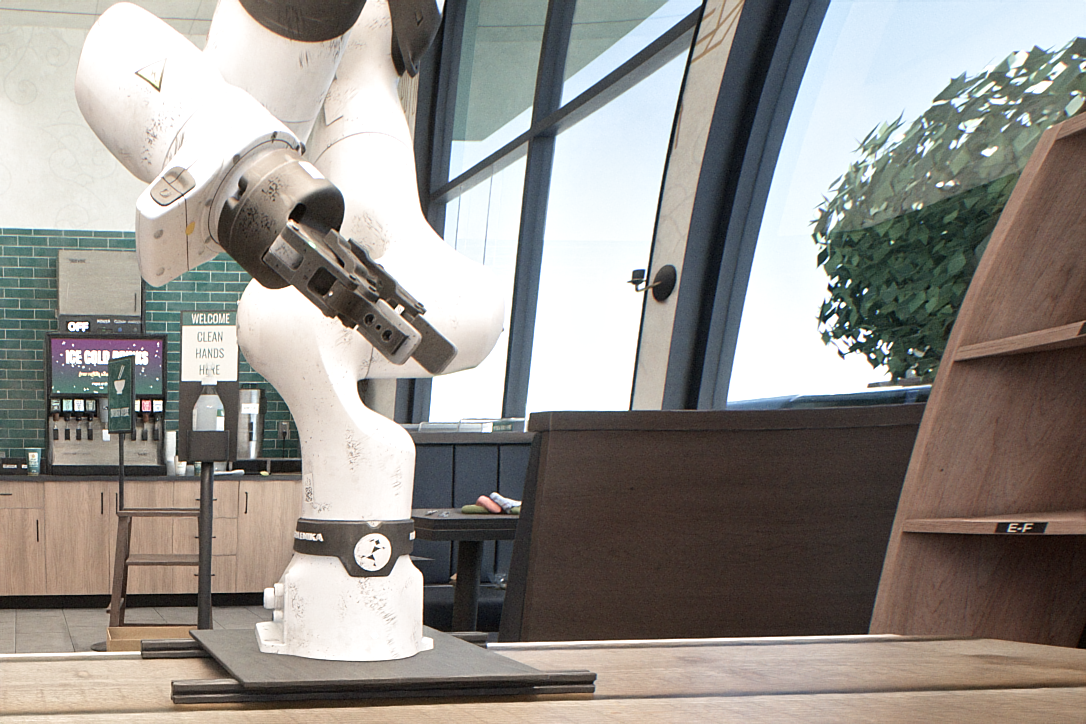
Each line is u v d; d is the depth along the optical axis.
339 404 0.970
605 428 2.292
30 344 6.873
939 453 2.228
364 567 1.000
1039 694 0.992
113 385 4.974
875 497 2.409
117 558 4.492
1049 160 2.105
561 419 2.275
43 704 0.944
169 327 6.947
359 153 1.015
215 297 6.933
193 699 0.946
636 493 2.342
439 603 3.691
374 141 1.019
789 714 0.915
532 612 2.386
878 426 2.367
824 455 2.370
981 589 2.318
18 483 6.337
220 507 6.517
